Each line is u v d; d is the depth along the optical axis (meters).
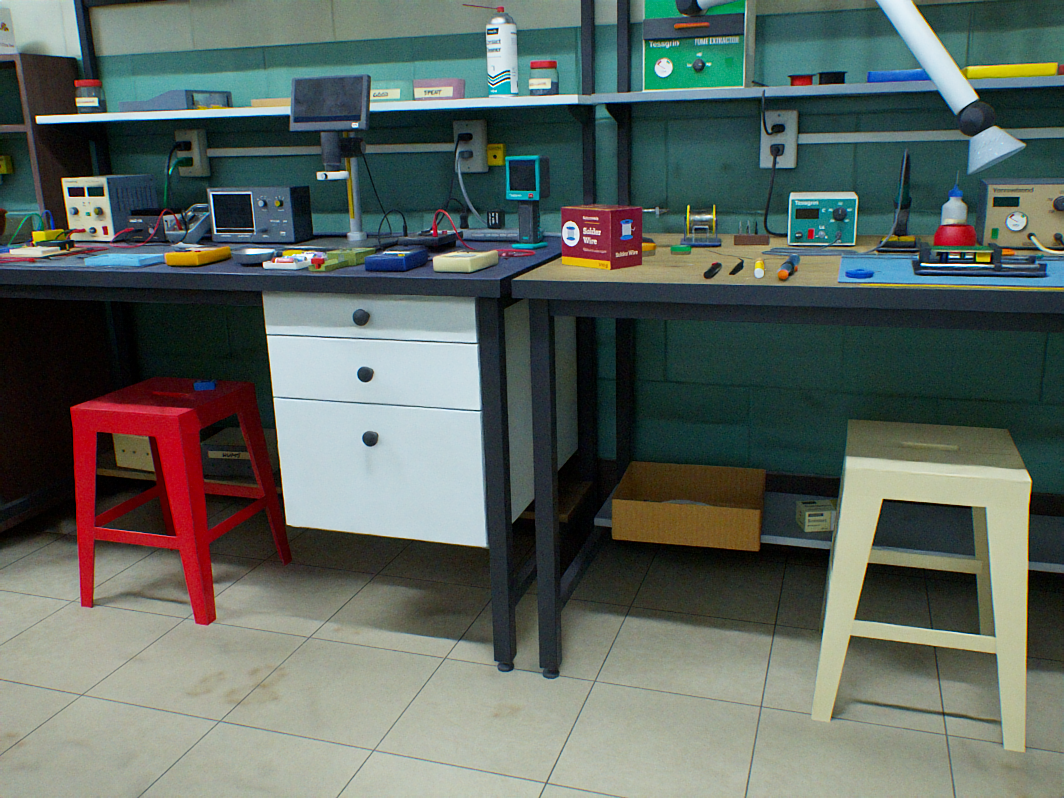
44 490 2.431
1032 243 1.726
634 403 2.313
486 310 1.633
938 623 1.949
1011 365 2.028
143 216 2.274
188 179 2.535
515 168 1.929
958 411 2.086
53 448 2.558
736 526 1.922
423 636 1.956
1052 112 1.884
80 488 2.060
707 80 1.884
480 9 2.179
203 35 2.411
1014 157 1.925
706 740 1.599
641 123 2.134
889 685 1.740
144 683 1.815
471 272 1.650
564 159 2.210
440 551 2.350
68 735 1.662
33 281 1.880
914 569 2.185
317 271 1.721
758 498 2.142
